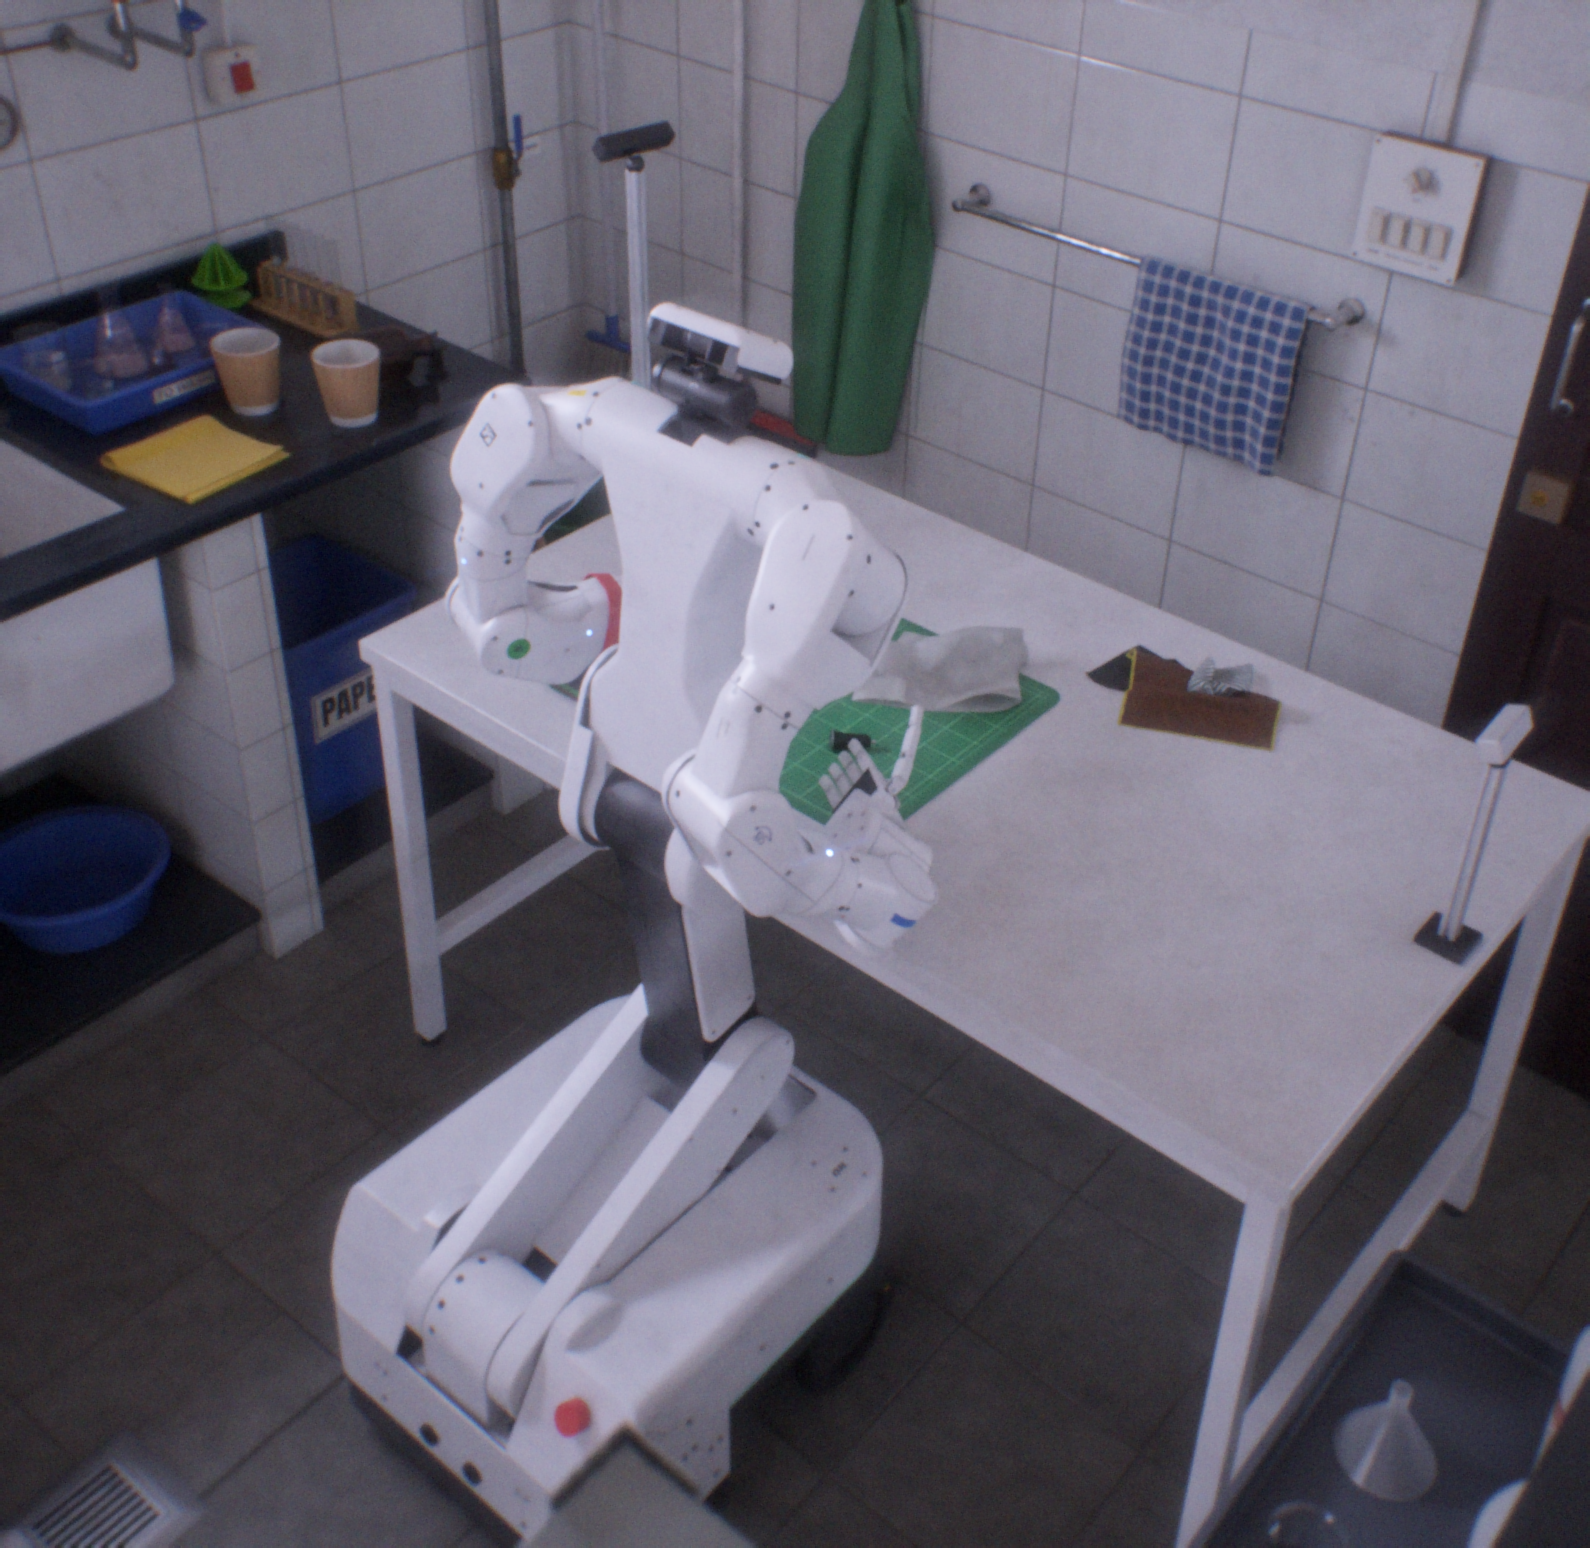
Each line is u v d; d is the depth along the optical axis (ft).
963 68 10.857
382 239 12.142
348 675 11.046
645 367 9.615
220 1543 8.126
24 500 10.039
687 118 12.379
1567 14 8.716
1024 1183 9.785
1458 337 9.644
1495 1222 9.731
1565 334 8.718
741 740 6.137
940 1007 7.375
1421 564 10.311
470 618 7.419
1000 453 11.866
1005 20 10.552
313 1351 8.860
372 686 11.243
